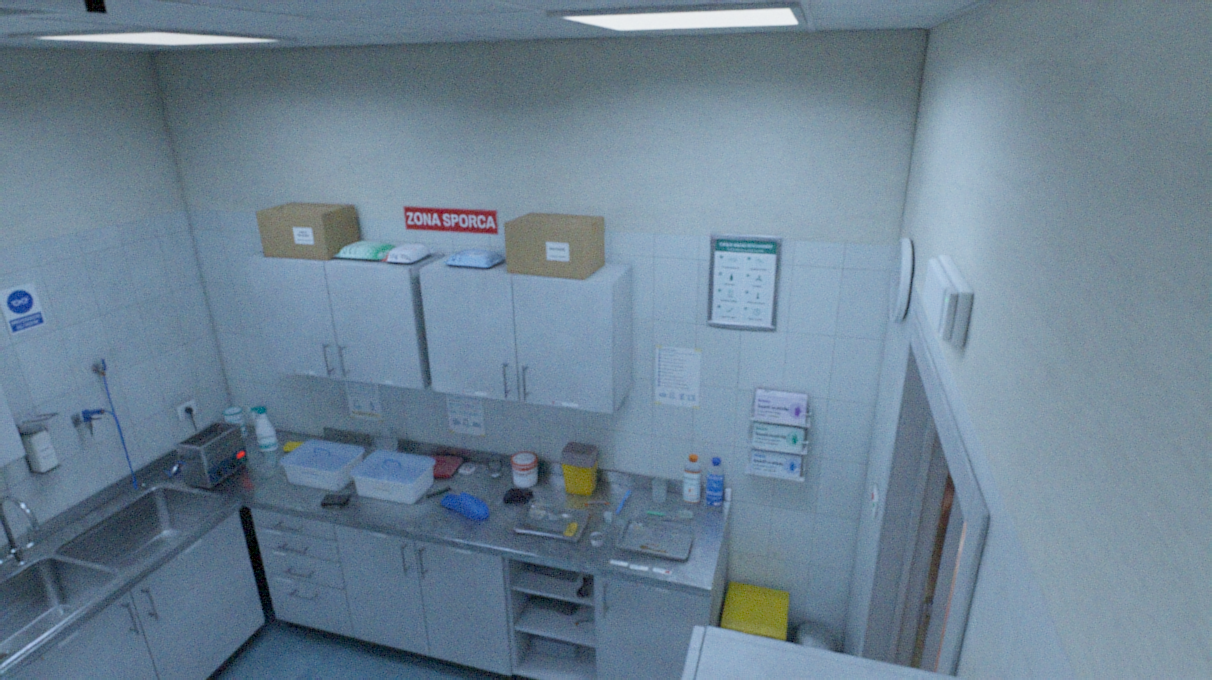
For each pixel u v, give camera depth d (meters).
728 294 3.000
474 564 3.160
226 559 3.408
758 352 3.058
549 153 3.020
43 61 2.970
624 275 2.973
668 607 2.920
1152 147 0.717
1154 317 0.680
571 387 3.026
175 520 3.581
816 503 3.234
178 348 3.740
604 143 2.935
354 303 3.209
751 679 1.028
